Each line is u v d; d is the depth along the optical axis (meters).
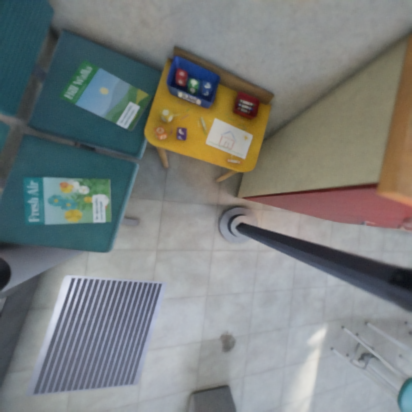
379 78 0.419
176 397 1.086
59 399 0.899
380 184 0.351
